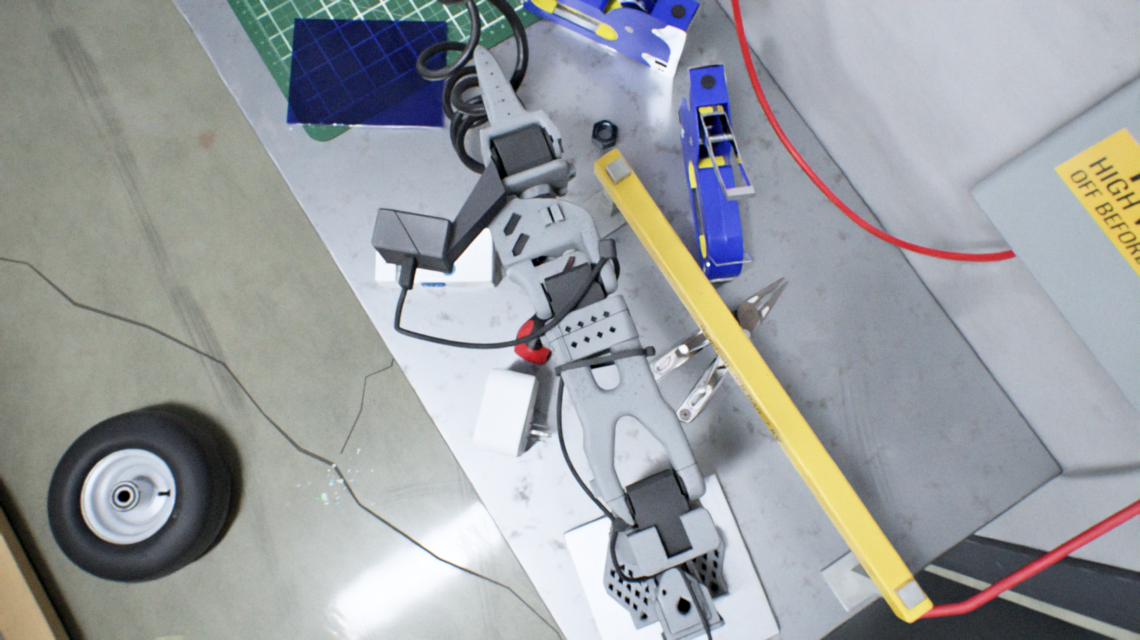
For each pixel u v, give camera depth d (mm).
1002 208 443
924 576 1159
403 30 772
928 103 586
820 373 720
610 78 766
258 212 1679
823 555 694
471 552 1566
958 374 720
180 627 1545
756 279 734
